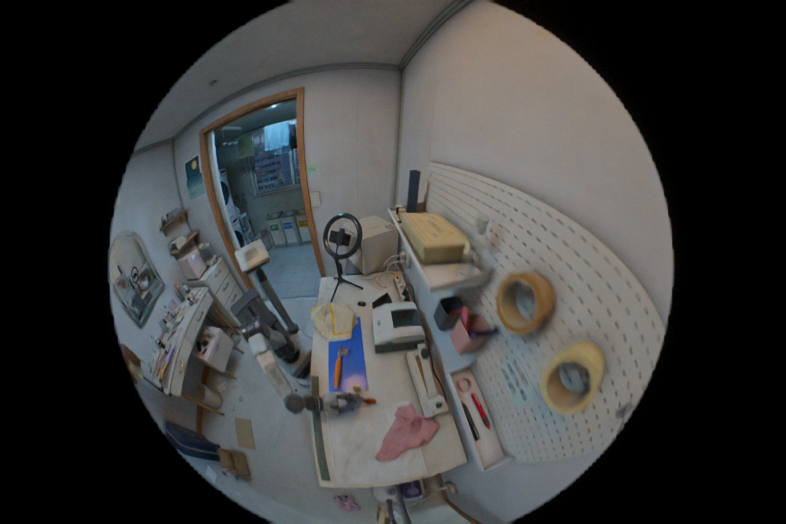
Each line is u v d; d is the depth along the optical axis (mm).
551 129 131
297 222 2619
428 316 835
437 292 669
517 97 158
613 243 84
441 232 430
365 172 1158
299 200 2629
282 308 845
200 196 797
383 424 483
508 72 130
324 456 332
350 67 585
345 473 282
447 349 631
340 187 1191
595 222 112
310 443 705
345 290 1078
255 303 665
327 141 947
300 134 851
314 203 1209
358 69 614
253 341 421
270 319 781
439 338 709
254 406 808
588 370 75
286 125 1192
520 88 136
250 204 2371
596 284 111
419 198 815
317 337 792
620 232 69
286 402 353
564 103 73
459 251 401
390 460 351
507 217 287
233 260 1296
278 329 844
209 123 443
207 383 735
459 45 176
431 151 601
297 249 2769
